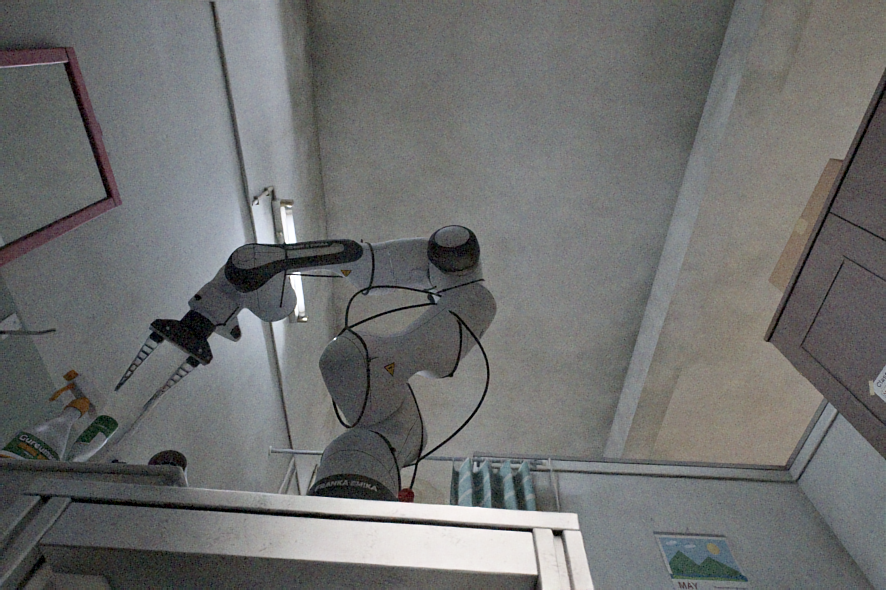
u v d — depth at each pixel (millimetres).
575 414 3721
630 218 2912
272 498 382
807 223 1633
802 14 2131
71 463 705
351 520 379
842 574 1850
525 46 2454
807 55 2458
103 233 1072
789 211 2876
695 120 2623
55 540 341
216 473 1666
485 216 2918
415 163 2762
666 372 3151
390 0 2361
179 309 1389
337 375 689
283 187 2178
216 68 1531
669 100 2574
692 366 3471
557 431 3814
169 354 1350
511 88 2555
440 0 2359
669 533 1958
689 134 2661
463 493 1997
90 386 920
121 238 1131
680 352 3068
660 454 3929
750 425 3754
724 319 3266
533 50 2463
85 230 1020
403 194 2855
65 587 372
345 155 2744
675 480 2204
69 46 955
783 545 1945
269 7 1924
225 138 1613
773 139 2668
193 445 1503
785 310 1550
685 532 1974
